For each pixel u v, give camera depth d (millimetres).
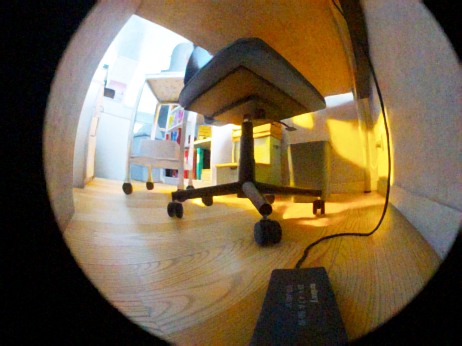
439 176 112
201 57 731
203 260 189
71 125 140
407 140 275
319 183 719
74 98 126
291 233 331
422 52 99
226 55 335
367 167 819
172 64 933
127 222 256
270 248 253
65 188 106
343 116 1059
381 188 653
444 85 73
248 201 878
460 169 56
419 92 159
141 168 1617
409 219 204
